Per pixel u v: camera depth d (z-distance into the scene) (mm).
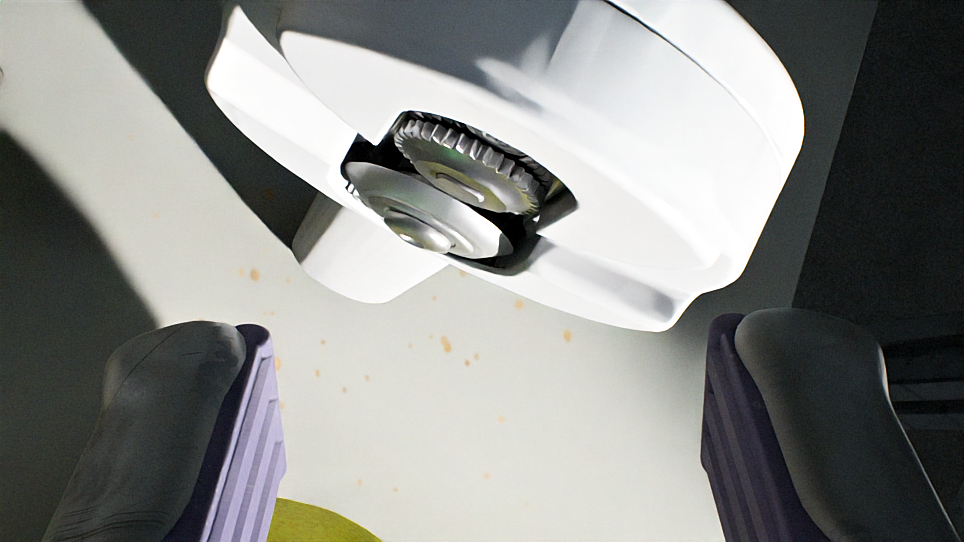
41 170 321
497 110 136
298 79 171
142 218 324
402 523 327
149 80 328
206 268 325
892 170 1351
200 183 327
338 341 329
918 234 1349
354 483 326
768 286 351
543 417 337
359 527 285
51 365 317
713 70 142
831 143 359
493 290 338
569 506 335
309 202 332
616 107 137
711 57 141
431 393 332
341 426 327
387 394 330
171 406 108
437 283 335
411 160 175
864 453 100
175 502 98
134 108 326
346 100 158
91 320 319
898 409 698
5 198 319
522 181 162
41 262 319
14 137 321
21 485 313
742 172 147
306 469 325
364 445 328
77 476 103
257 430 112
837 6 363
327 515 282
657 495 340
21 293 317
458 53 135
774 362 109
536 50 135
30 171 320
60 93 324
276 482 120
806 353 110
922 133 1361
